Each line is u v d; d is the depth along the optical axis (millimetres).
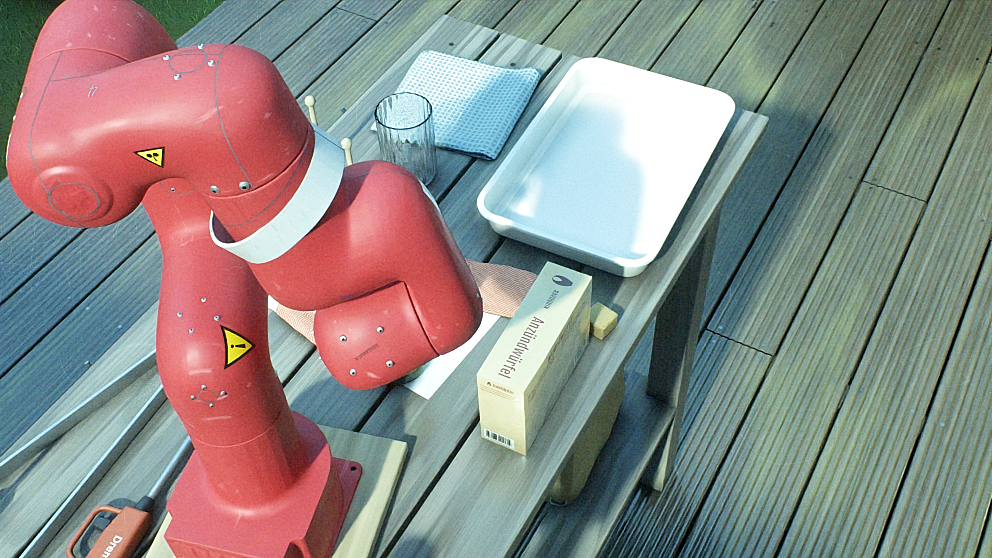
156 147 569
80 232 2383
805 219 2327
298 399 1041
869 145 2481
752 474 1912
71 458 1005
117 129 563
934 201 2350
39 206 588
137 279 2278
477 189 1229
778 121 2546
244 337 738
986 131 2497
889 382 2034
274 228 620
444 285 697
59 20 632
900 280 2202
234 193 596
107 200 588
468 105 1321
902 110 2556
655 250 1102
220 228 670
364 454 979
